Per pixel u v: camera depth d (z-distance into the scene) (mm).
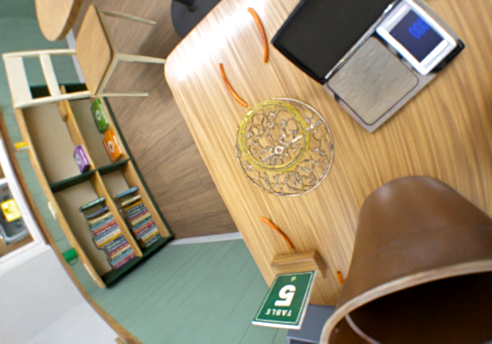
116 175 1848
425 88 152
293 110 221
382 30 147
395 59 150
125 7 1241
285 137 236
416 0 124
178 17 1037
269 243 310
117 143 1699
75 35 1734
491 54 112
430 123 160
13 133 1178
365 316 149
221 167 304
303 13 129
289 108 222
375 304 162
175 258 1435
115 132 1704
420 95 157
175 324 710
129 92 1250
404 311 154
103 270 1477
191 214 1632
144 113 1503
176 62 278
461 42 118
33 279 1047
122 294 1155
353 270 118
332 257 262
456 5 113
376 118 176
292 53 155
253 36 213
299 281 251
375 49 156
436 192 132
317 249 270
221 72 244
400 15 135
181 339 616
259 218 295
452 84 139
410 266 76
